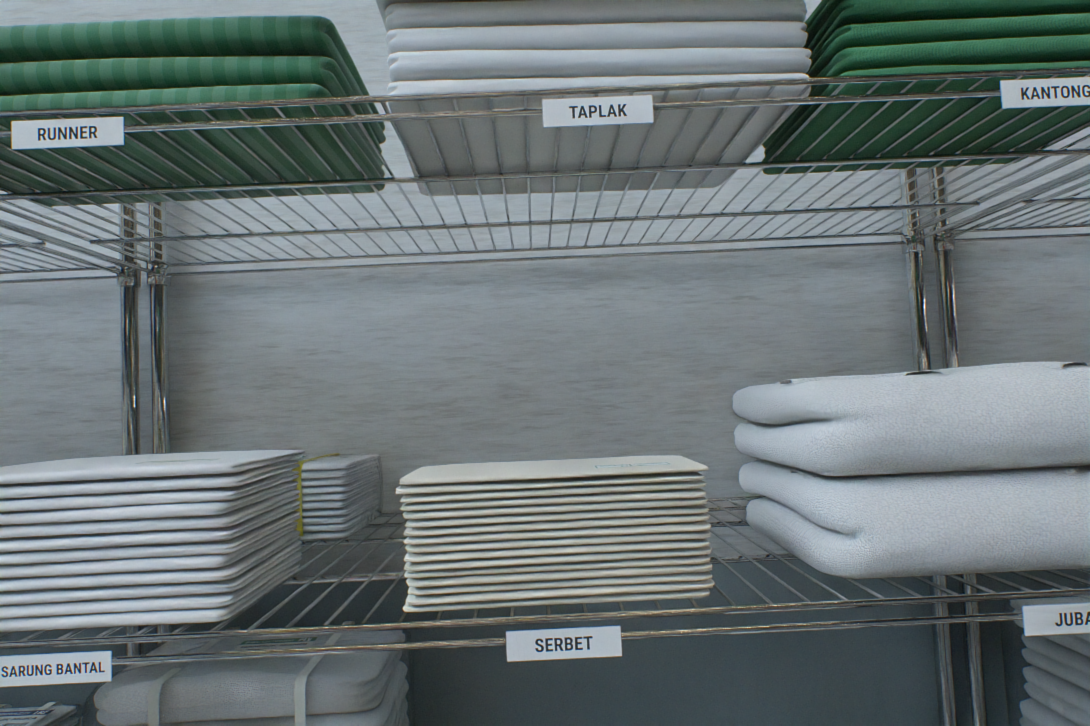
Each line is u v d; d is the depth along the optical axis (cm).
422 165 74.2
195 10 120.1
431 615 115.2
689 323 118.0
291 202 118.5
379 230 96.2
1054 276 119.0
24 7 119.8
